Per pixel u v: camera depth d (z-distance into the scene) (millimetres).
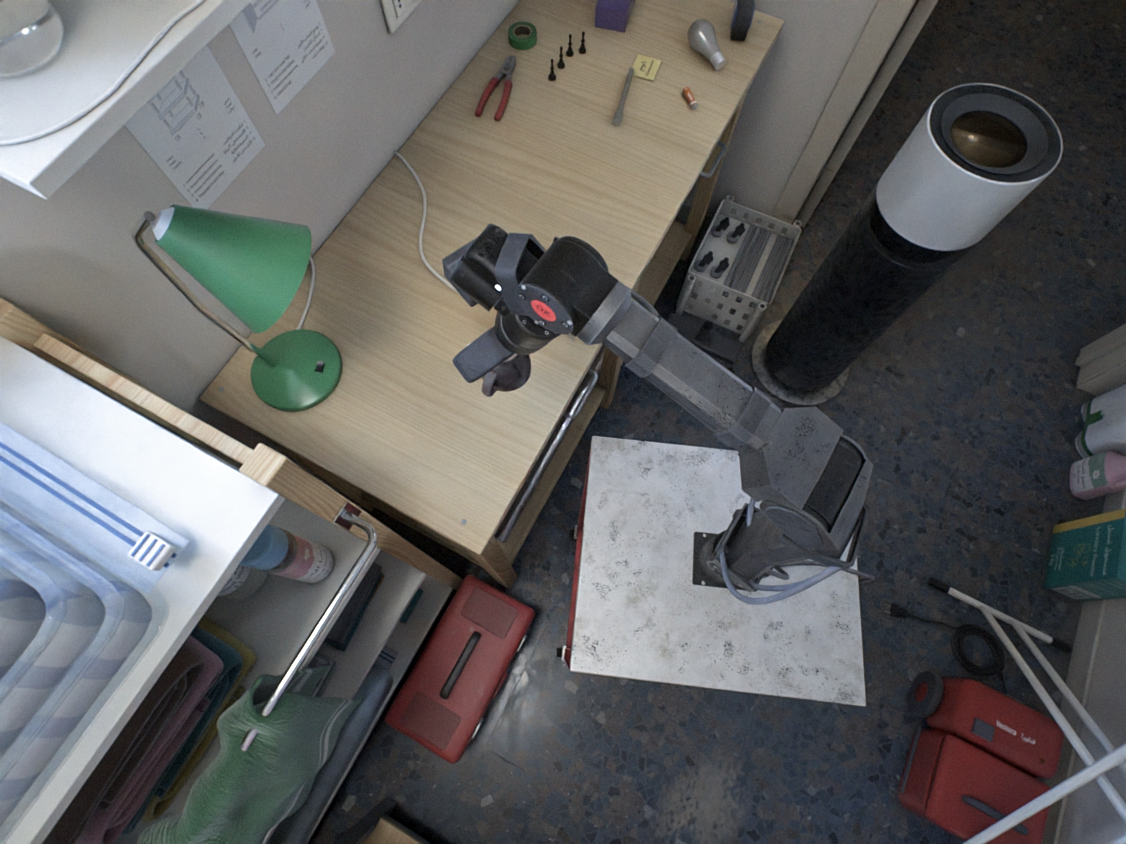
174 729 741
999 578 1756
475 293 533
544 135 1218
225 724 693
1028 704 1639
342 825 1530
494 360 616
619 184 1175
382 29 1015
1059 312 2070
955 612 1721
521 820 1536
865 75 1462
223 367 1036
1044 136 1097
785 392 1935
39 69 487
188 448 626
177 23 506
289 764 750
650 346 472
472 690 1478
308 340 1029
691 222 1945
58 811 519
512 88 1262
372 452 980
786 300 2080
